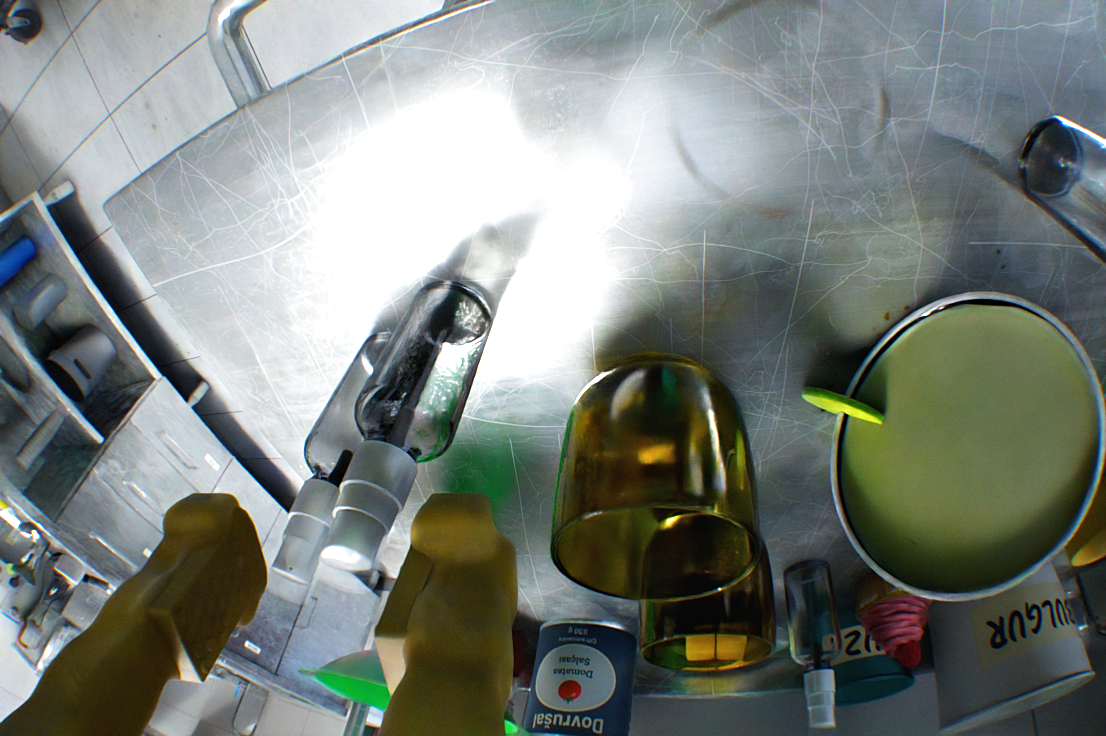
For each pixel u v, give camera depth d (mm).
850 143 134
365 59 145
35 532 1007
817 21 111
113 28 834
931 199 137
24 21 727
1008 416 123
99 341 1398
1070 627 212
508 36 135
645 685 467
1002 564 109
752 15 115
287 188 185
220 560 86
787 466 247
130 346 1438
